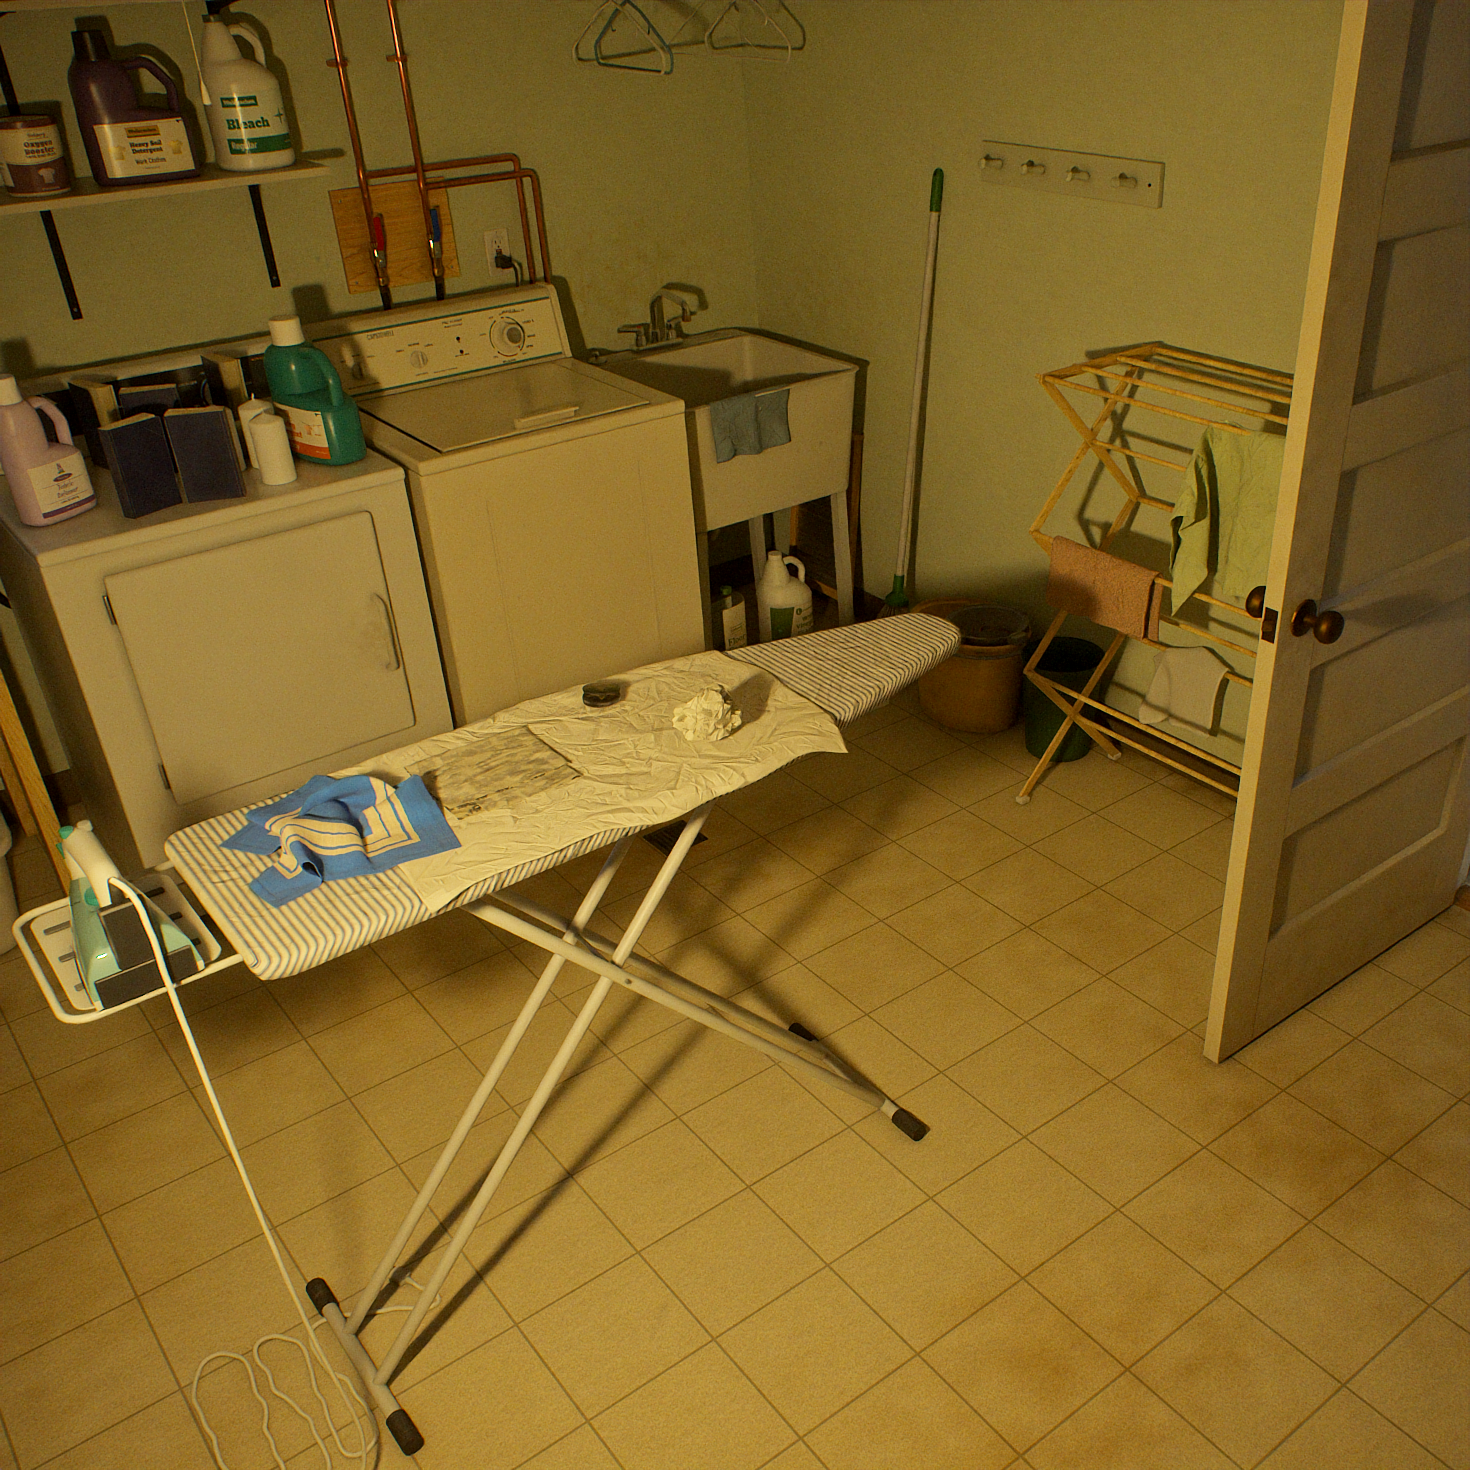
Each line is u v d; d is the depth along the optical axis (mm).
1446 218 2122
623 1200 2534
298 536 2995
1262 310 3036
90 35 2939
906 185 3735
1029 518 3816
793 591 4281
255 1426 2171
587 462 3374
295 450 3144
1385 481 2331
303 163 3288
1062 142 3291
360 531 3074
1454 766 2928
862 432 4243
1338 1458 2080
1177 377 3272
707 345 4187
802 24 3826
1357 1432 2115
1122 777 3711
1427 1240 2412
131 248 3311
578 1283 2383
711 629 4009
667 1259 2420
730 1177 2573
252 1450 2137
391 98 3532
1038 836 3486
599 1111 2724
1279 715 2393
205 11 3216
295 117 3415
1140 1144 2615
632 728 2101
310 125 3442
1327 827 2691
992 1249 2420
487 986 3052
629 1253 2433
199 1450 2140
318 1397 2205
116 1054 2899
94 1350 2295
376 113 3524
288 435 3135
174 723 2989
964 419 3878
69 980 1656
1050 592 3244
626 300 4145
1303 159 2842
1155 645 3529
